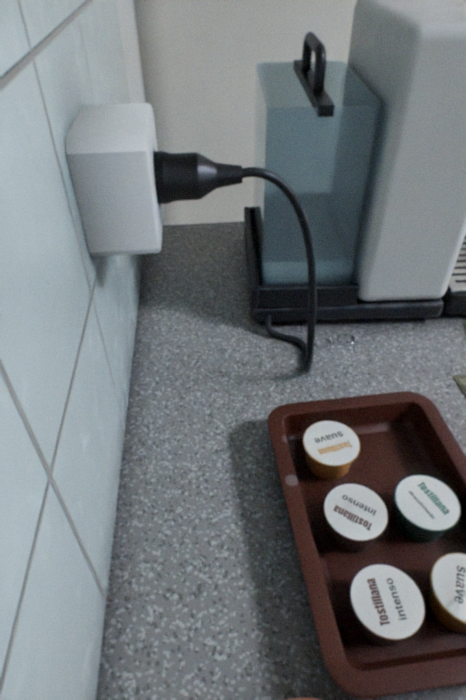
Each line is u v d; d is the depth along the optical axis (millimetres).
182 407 470
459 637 314
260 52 868
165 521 382
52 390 248
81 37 367
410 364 511
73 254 306
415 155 431
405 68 388
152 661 310
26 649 196
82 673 270
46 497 230
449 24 372
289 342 540
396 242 488
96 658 301
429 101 402
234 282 630
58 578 240
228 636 320
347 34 860
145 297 608
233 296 606
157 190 345
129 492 402
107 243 343
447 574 318
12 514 191
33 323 227
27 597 200
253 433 446
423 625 320
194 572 352
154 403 475
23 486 203
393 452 423
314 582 316
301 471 410
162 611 333
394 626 295
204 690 298
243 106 925
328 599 308
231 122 942
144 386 492
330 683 300
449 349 527
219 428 451
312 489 397
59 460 253
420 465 413
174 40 846
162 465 421
